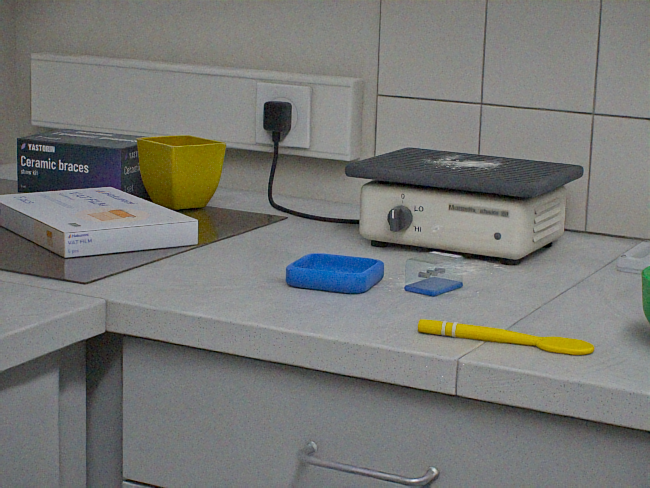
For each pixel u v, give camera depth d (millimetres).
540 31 1849
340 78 1963
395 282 1578
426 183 1683
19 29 2241
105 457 1586
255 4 2043
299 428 1417
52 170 1980
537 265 1681
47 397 1436
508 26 1867
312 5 2002
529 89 1869
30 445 1421
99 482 1596
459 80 1911
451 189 1707
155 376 1486
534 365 1290
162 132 2100
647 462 1258
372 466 1386
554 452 1297
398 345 1339
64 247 1624
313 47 2012
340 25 1988
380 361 1339
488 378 1291
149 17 2128
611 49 1811
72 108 2167
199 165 1900
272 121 1975
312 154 1993
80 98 2157
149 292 1501
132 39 2148
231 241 1756
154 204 1794
